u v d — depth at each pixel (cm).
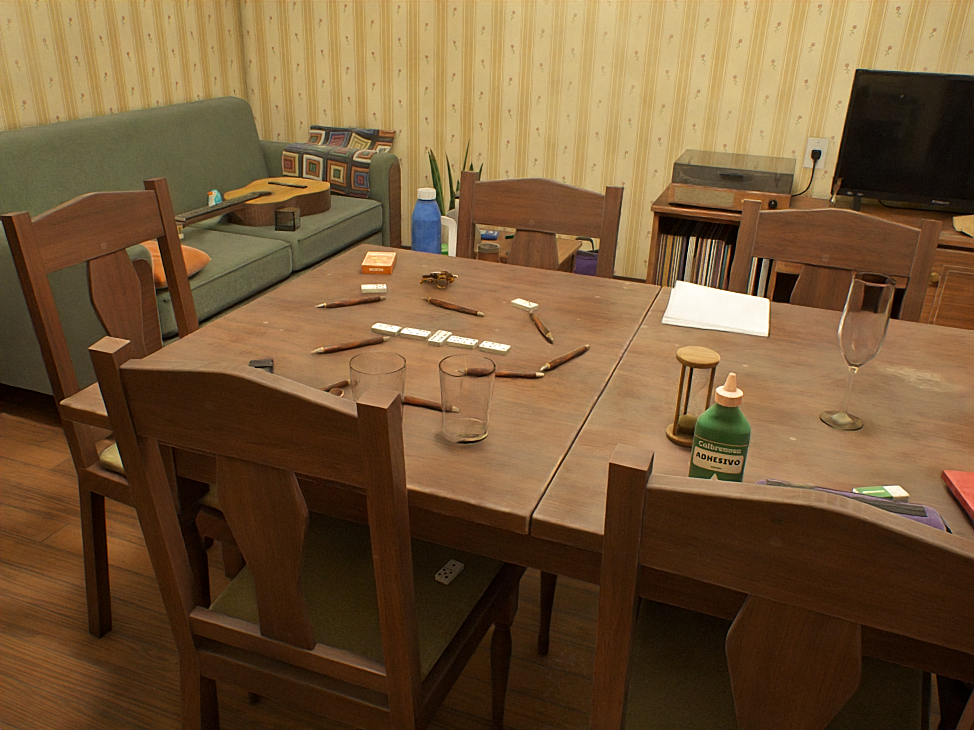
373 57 374.5
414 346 138.6
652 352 139.5
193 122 344.8
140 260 234.6
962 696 113.3
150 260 239.2
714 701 107.7
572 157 359.1
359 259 182.1
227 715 161.5
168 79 353.2
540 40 345.6
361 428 84.2
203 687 120.0
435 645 115.5
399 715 107.2
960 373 135.5
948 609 67.7
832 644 74.8
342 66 381.4
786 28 311.9
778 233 170.1
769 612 75.9
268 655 111.7
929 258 160.8
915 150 289.8
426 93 371.9
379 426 83.2
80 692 165.6
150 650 176.6
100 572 172.0
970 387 130.6
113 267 163.1
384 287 162.7
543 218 185.4
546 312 155.4
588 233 182.9
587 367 133.0
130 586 195.0
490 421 115.3
